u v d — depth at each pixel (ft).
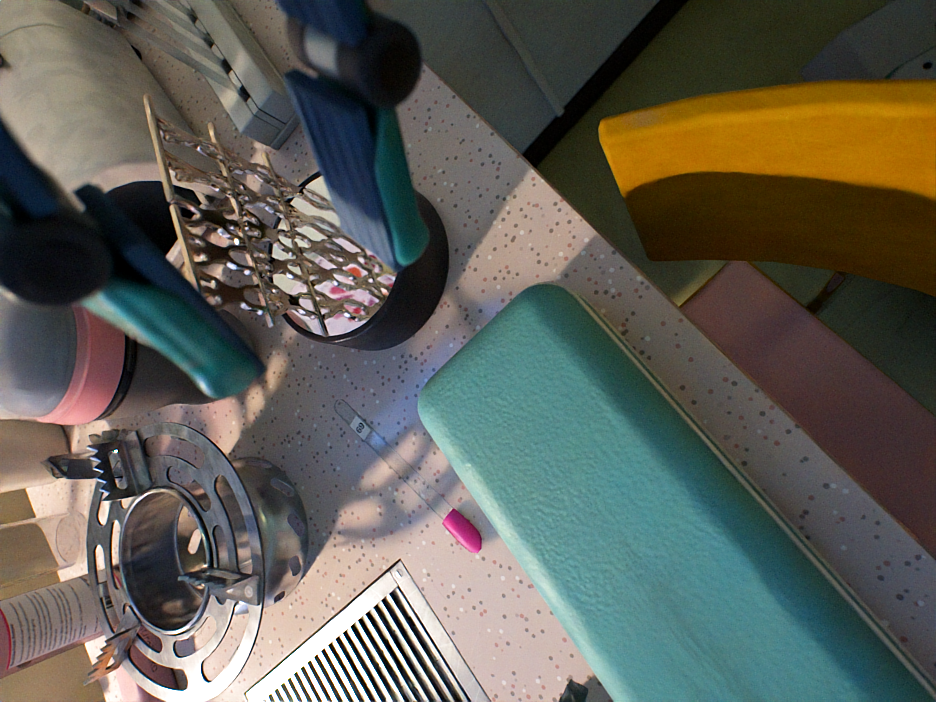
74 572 1.376
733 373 0.694
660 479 0.558
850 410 1.401
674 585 0.548
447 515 0.861
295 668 1.021
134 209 1.231
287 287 0.905
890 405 1.362
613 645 0.574
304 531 1.022
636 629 0.564
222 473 0.853
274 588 0.971
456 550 0.870
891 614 0.610
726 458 0.626
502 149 0.860
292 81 0.339
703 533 0.538
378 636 0.936
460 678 0.859
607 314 0.772
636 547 0.567
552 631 0.791
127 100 1.071
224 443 1.135
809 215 0.689
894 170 0.548
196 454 1.175
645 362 0.694
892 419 1.359
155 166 0.981
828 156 0.557
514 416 0.637
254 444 1.093
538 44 2.591
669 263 3.025
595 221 3.230
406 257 0.419
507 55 2.519
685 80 3.024
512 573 0.824
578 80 3.018
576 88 3.066
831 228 0.706
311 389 1.028
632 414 0.577
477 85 2.551
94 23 1.237
